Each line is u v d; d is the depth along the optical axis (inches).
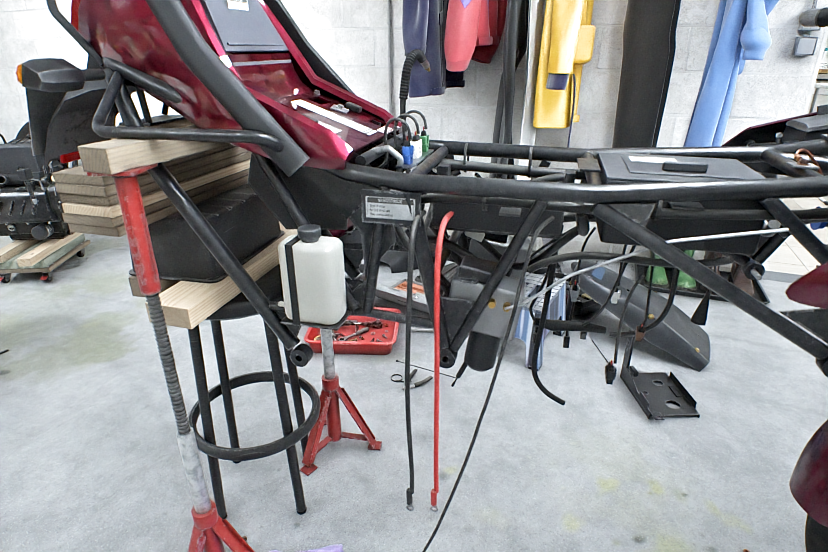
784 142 33.53
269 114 28.50
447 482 55.62
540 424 64.16
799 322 26.07
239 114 28.32
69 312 91.82
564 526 50.29
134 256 31.07
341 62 117.40
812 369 74.48
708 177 27.87
